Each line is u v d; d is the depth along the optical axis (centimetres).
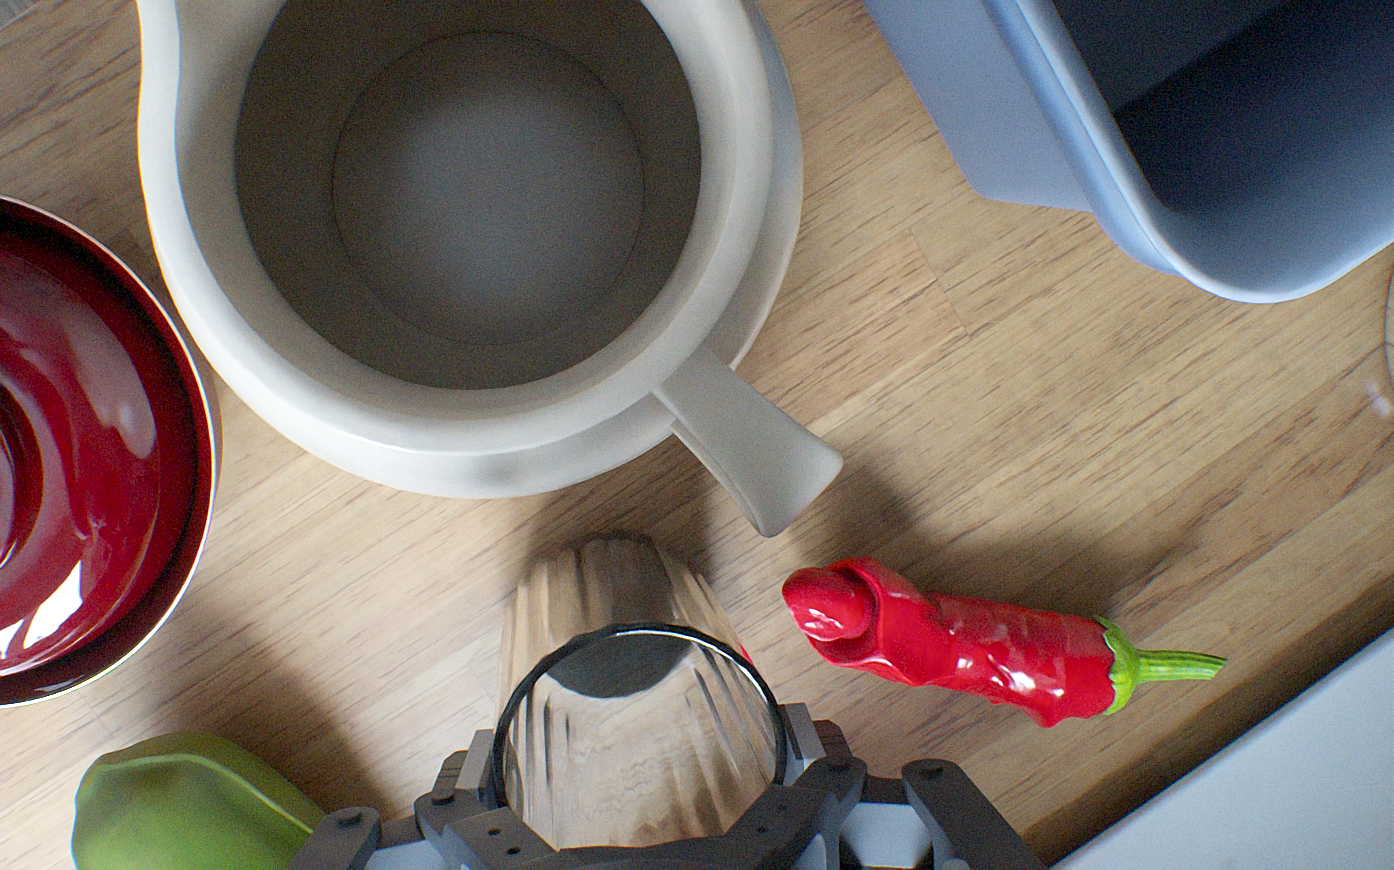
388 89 30.8
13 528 22.9
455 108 31.1
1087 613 36.9
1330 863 37.9
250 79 26.8
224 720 33.7
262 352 16.0
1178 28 33.6
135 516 24.7
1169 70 33.7
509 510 33.8
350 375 17.6
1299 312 36.1
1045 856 38.2
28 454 23.5
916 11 28.6
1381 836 38.0
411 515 33.4
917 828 22.4
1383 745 37.4
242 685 33.6
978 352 34.9
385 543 33.4
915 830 22.4
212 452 26.1
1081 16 33.2
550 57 31.2
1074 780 37.9
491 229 31.8
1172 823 36.6
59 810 33.4
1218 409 36.3
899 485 35.2
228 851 28.9
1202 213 22.8
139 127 15.2
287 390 16.1
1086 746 37.7
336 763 34.3
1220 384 36.2
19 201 24.6
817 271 33.8
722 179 17.2
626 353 17.3
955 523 35.7
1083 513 36.3
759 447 18.3
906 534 35.5
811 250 33.7
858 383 34.5
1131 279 35.2
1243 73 29.8
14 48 29.8
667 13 18.0
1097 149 19.9
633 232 32.3
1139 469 36.3
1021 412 35.4
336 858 20.8
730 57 16.2
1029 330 35.0
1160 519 36.7
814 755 24.2
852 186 33.5
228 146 18.1
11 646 24.4
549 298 32.3
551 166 31.7
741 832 19.7
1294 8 32.4
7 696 26.5
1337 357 36.6
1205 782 36.5
